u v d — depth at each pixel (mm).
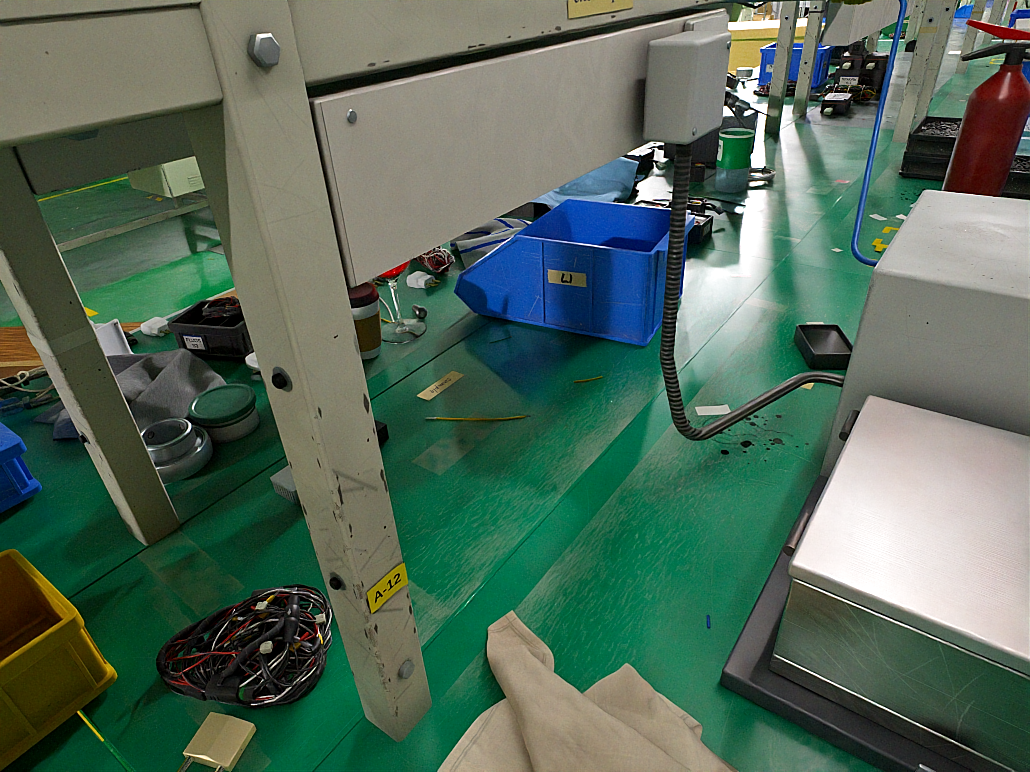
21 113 206
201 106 252
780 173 1712
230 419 823
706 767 445
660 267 972
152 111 237
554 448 795
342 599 430
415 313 1130
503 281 1051
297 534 697
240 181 275
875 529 468
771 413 828
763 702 503
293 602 570
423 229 363
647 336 977
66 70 212
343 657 567
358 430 366
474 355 998
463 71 354
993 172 1314
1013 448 533
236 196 282
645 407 857
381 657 447
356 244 327
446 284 1227
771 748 481
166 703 540
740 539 654
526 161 423
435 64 370
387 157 328
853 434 560
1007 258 584
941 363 587
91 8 212
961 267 574
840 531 468
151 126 581
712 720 501
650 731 478
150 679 560
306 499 389
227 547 686
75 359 584
